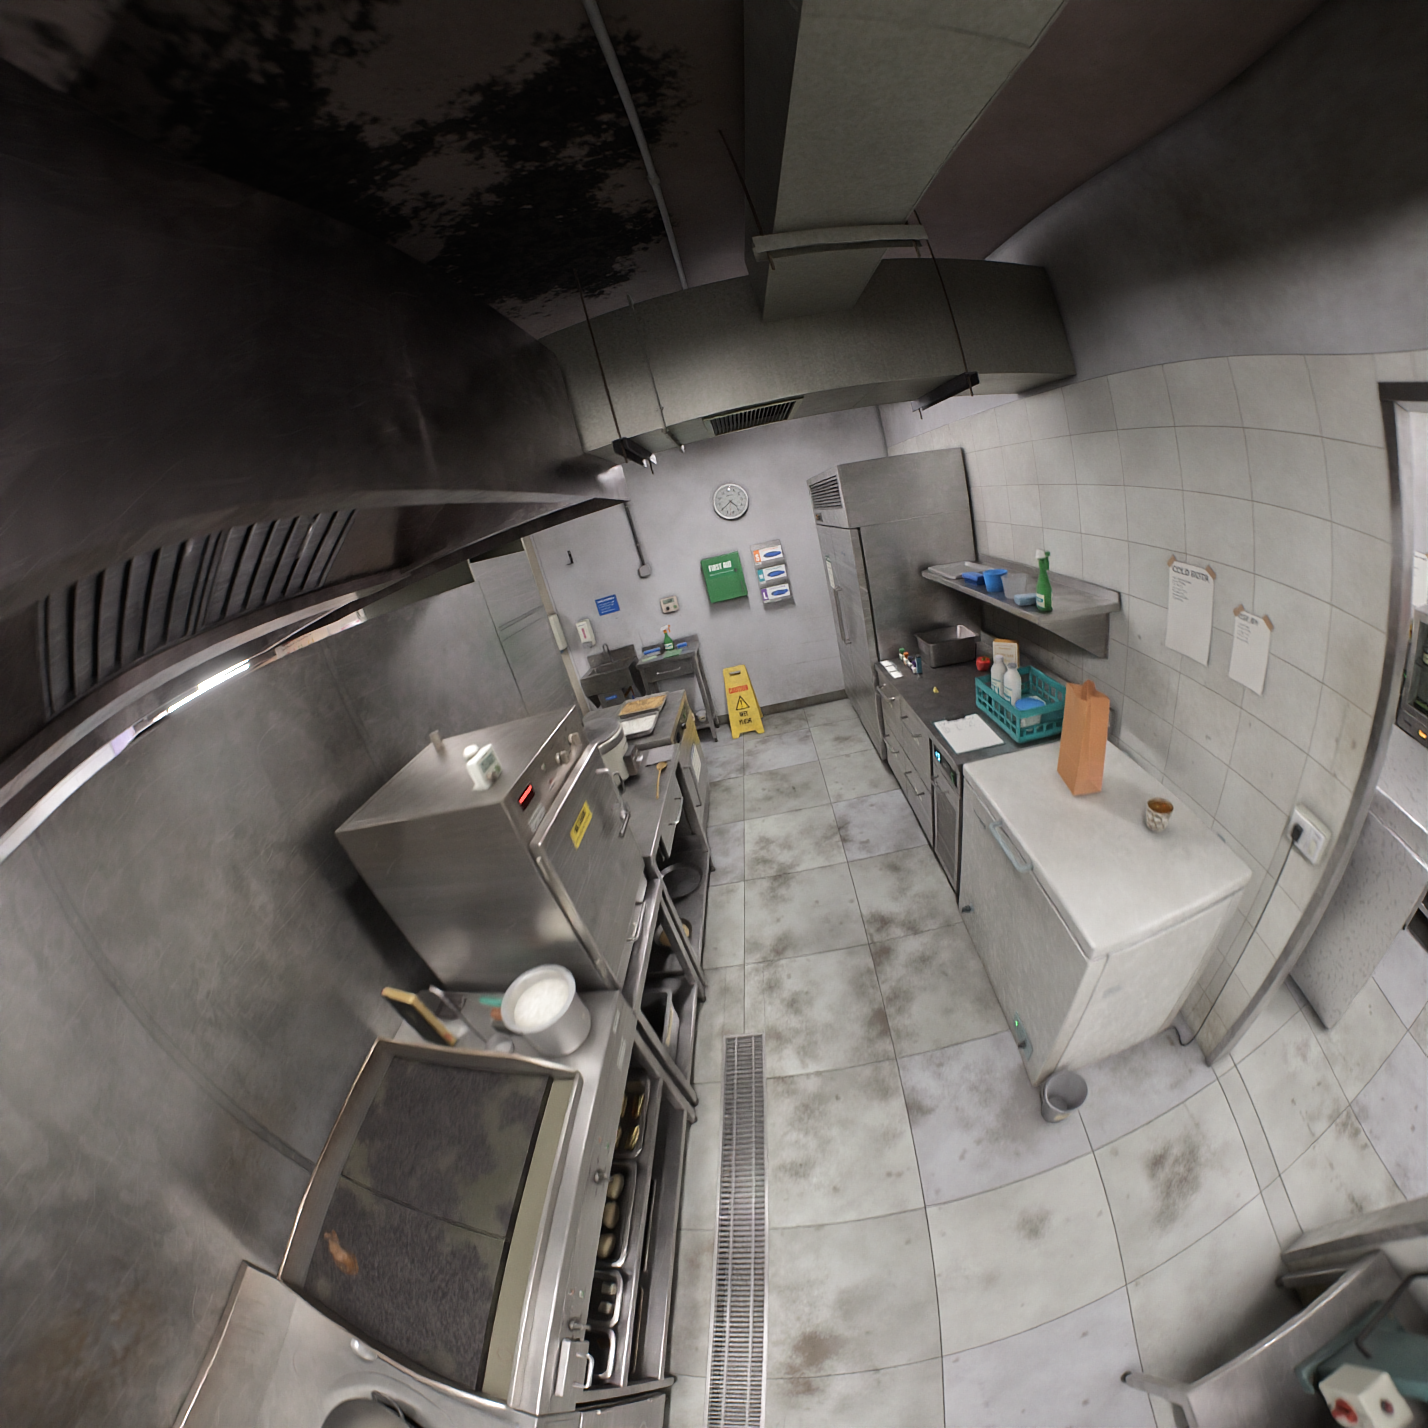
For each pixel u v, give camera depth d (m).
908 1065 1.511
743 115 0.505
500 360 0.881
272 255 0.209
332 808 1.162
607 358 1.311
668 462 3.765
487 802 0.983
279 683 1.029
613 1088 1.005
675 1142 1.320
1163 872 0.967
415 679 1.645
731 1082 1.640
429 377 0.615
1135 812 1.192
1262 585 0.733
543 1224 0.614
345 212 0.409
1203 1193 0.499
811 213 0.627
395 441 0.539
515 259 0.971
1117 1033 1.091
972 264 1.068
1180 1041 1.076
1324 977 0.682
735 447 3.694
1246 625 0.835
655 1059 1.326
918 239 0.705
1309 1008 0.724
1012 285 1.081
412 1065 1.003
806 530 3.973
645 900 1.673
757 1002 1.964
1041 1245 0.717
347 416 0.438
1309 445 0.376
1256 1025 0.891
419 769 1.315
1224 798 1.027
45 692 0.242
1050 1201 0.847
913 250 1.301
